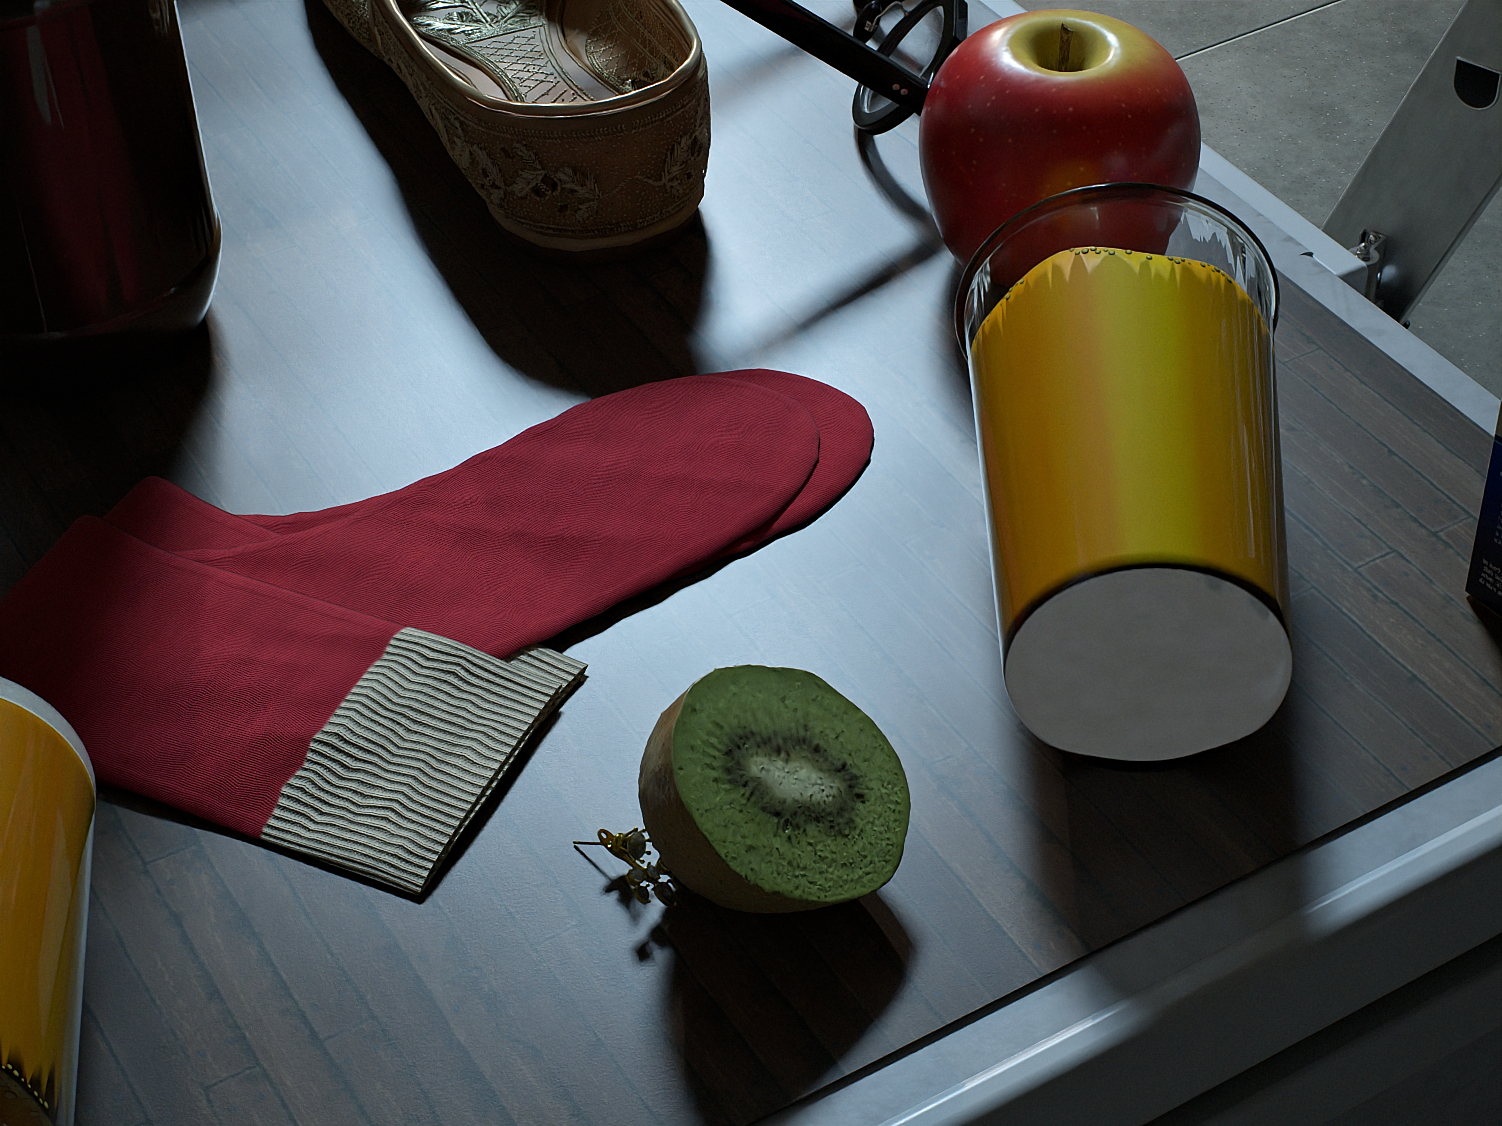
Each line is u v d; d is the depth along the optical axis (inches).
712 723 22.29
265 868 23.67
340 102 32.79
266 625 25.46
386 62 32.21
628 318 29.43
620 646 25.63
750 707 22.58
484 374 28.77
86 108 26.34
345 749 24.35
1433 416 27.84
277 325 29.50
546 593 25.93
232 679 24.92
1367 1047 24.13
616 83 31.91
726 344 29.04
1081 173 27.71
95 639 25.37
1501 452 24.60
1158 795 24.04
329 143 32.13
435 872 23.50
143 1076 22.03
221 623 25.49
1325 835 23.67
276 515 27.06
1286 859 23.51
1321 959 22.87
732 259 30.19
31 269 27.18
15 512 27.29
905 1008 22.35
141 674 25.01
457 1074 21.97
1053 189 27.80
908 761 24.42
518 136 29.09
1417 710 24.73
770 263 30.11
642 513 26.76
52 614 25.55
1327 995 23.29
